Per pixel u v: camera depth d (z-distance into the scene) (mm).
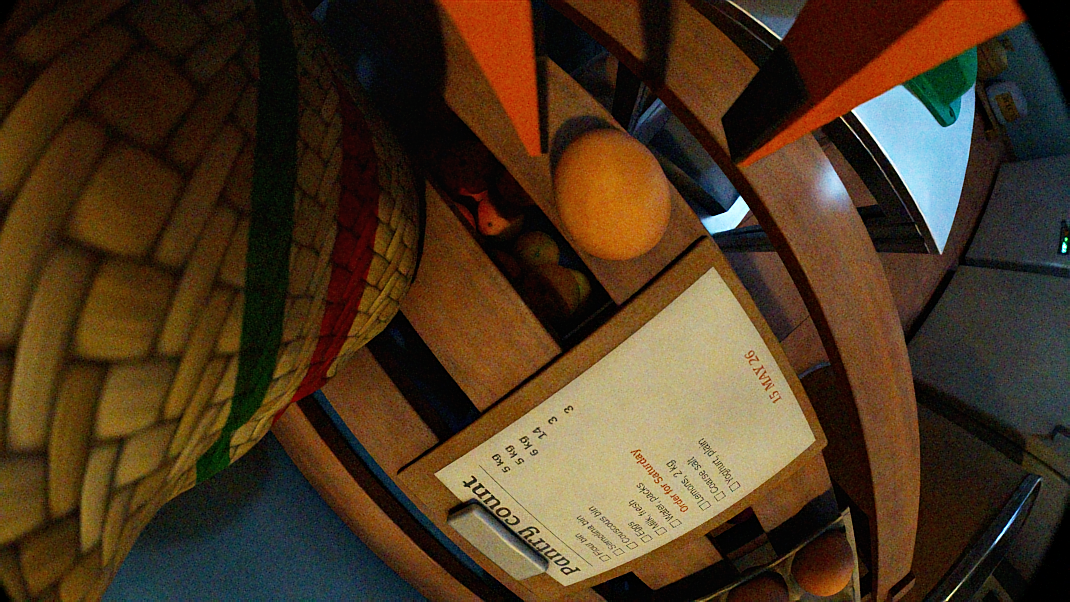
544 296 382
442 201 158
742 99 57
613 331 146
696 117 128
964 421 314
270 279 52
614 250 113
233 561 121
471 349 165
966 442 204
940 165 115
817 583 92
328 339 100
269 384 66
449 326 166
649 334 142
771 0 138
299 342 76
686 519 150
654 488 151
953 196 114
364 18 151
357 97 133
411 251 142
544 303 382
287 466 211
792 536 140
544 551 171
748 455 139
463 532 170
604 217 100
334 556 187
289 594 135
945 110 92
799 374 875
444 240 160
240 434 82
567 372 153
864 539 206
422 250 163
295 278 64
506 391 165
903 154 131
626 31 126
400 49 150
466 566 277
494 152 149
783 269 850
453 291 163
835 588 81
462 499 176
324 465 204
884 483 119
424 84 376
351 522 210
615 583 440
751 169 125
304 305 73
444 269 162
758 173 124
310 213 67
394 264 128
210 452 67
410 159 159
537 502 166
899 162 134
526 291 391
